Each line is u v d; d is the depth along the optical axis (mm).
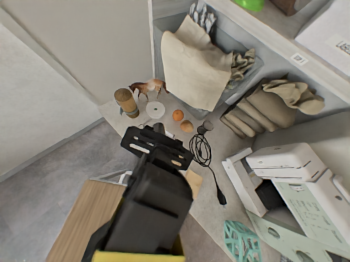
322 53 181
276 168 284
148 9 342
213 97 347
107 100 500
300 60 190
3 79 473
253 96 376
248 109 419
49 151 950
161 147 141
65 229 379
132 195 60
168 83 462
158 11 353
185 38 379
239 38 416
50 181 887
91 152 1032
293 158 252
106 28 303
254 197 386
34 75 534
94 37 298
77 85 354
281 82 329
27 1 192
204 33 358
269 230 339
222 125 591
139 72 521
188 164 192
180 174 110
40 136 796
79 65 320
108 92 471
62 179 908
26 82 531
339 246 222
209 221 400
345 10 145
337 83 178
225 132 577
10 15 190
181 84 392
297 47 183
